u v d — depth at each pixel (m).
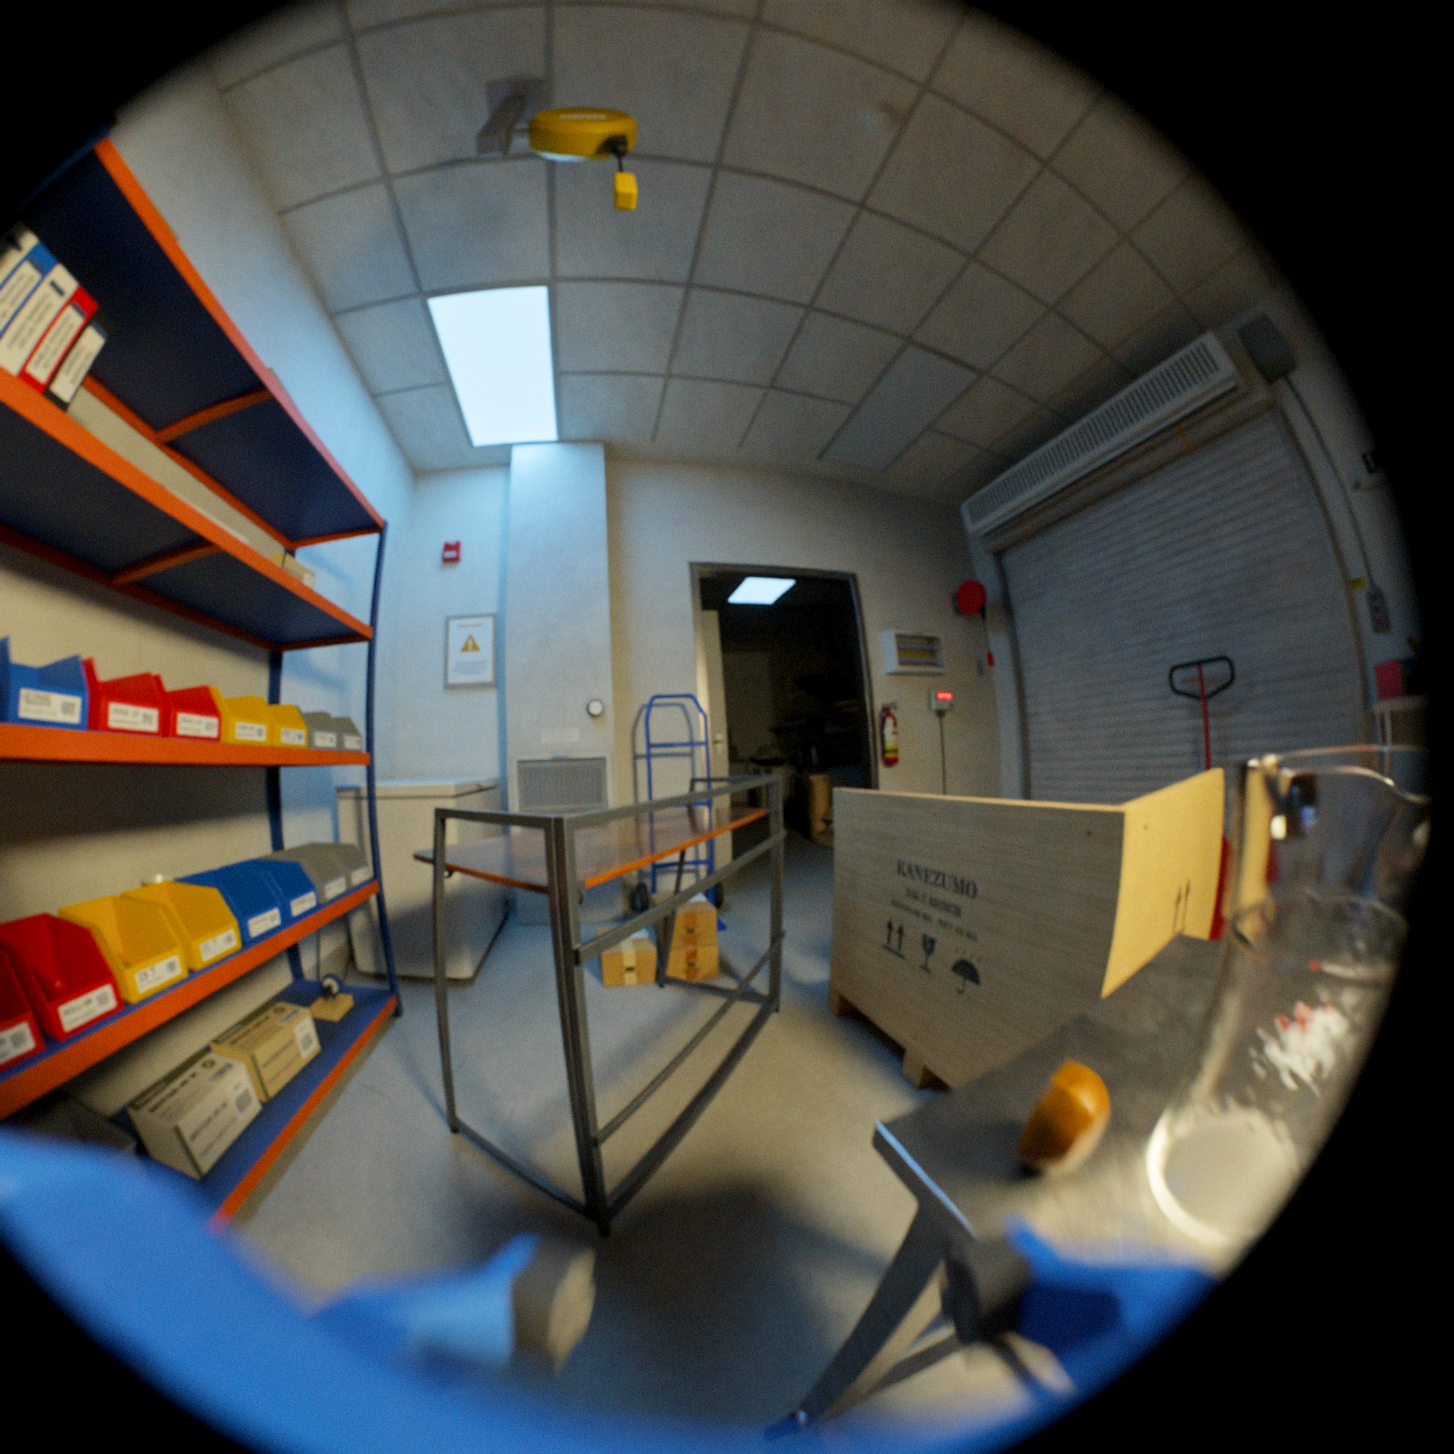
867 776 2.850
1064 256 0.641
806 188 0.813
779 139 0.623
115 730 0.412
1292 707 0.592
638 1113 0.882
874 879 1.089
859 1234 0.425
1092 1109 0.086
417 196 0.789
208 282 0.539
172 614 0.830
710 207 0.970
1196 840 0.429
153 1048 0.557
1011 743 2.823
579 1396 0.176
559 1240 0.494
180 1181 0.302
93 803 0.562
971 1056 0.631
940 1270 0.102
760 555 2.833
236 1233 0.298
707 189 0.886
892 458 2.557
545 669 2.432
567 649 2.450
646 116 0.580
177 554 0.609
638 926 0.650
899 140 0.488
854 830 1.202
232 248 0.544
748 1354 0.235
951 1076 0.671
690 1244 0.479
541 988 1.596
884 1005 0.975
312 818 1.584
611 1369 0.227
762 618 5.794
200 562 0.691
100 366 0.330
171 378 0.488
